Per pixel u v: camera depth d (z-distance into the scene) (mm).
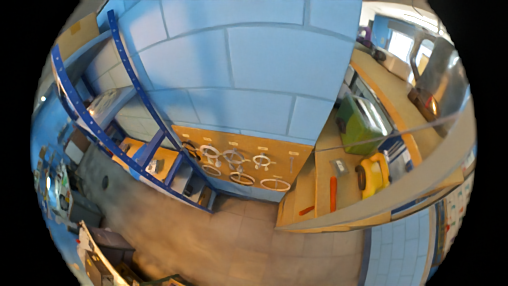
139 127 805
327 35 218
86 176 1661
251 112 479
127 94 374
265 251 1217
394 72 235
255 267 1095
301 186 773
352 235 1179
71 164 1485
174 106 537
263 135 565
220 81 397
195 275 985
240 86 398
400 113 115
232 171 932
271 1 185
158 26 243
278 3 186
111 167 1899
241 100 444
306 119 442
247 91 410
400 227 610
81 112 177
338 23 183
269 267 1087
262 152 643
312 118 431
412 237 381
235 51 307
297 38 247
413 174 75
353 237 1158
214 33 271
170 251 1147
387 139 1257
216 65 352
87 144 2267
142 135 907
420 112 125
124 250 827
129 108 629
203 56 332
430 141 80
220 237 1328
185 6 201
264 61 317
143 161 533
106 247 561
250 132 568
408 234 454
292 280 951
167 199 1604
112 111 319
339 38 212
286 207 1098
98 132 265
